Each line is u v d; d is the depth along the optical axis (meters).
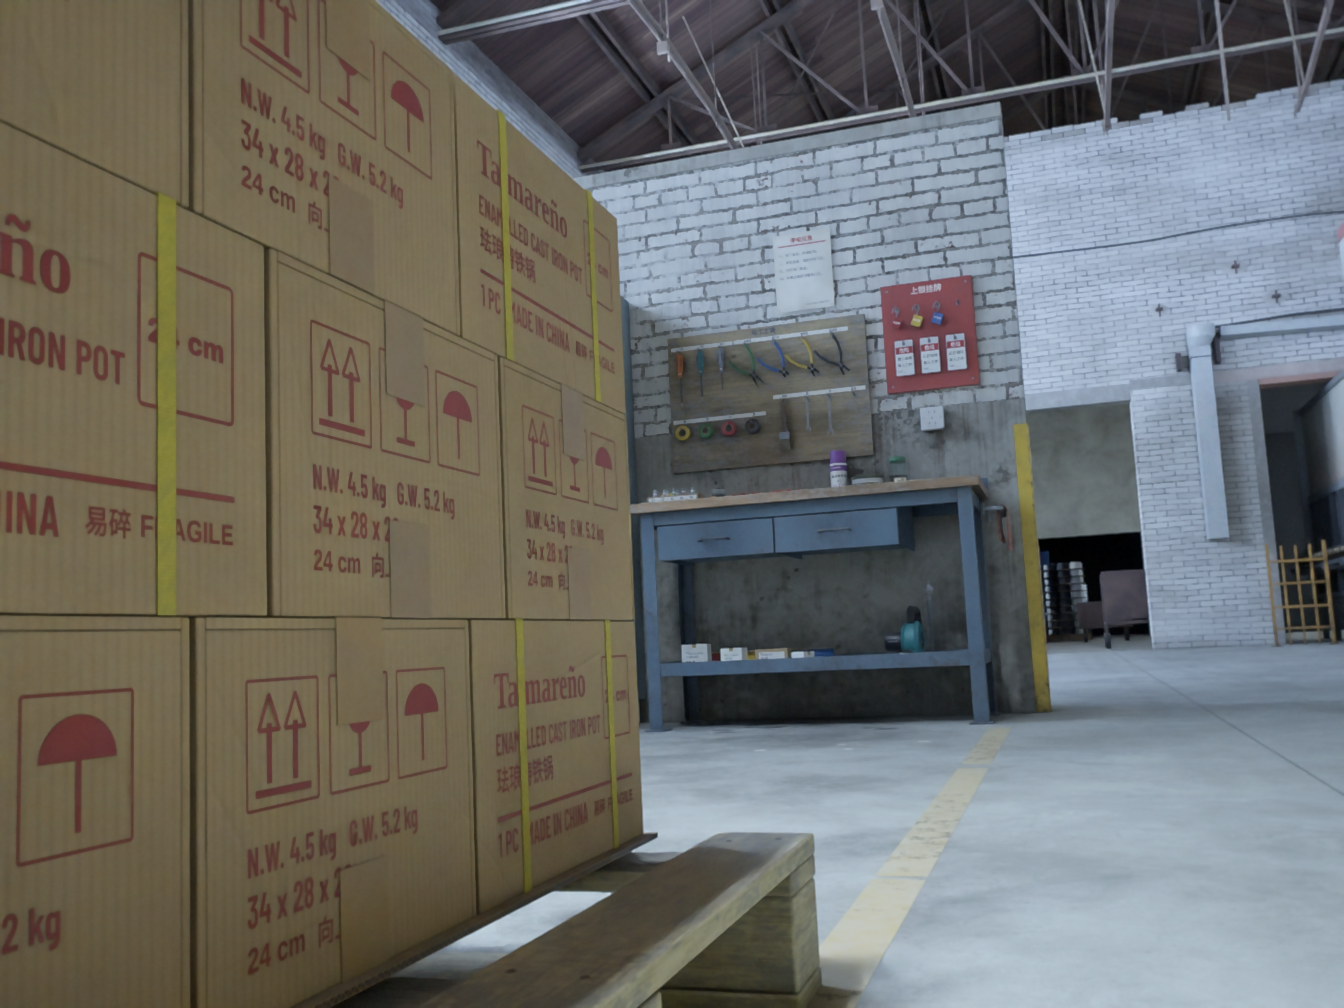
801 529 4.358
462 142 0.887
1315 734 3.217
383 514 0.741
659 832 2.070
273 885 0.612
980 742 3.431
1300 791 2.197
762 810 2.277
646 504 4.524
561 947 0.740
